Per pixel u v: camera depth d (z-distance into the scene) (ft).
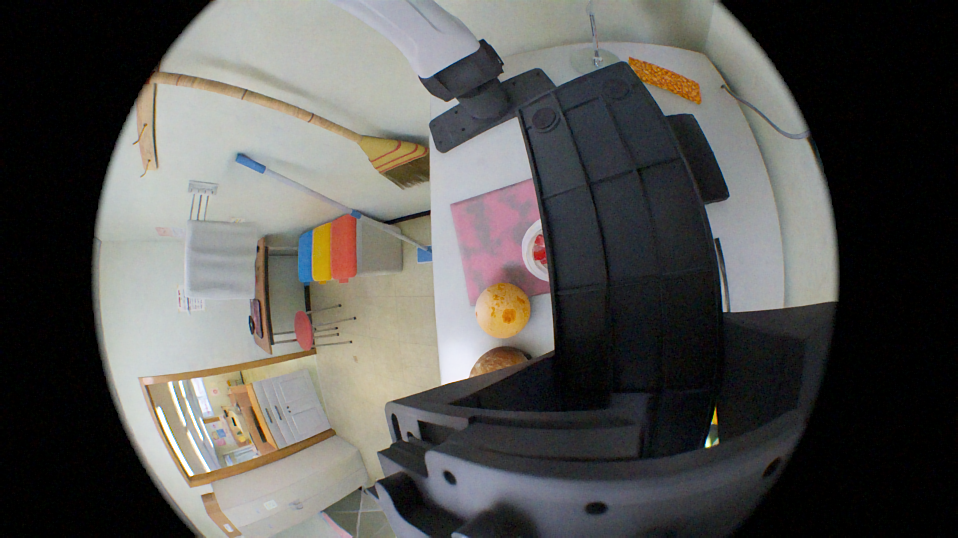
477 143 1.005
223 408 10.457
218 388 13.782
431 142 1.121
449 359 1.080
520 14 0.675
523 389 0.223
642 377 0.197
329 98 1.208
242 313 4.731
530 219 0.899
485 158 0.989
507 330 0.778
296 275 6.605
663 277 0.188
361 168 2.461
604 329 0.238
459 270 1.052
